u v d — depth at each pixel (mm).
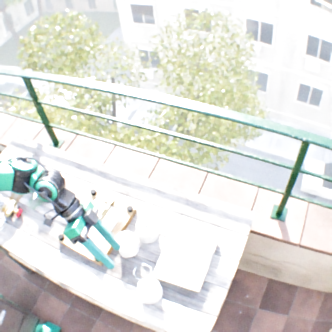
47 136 1774
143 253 1094
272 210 1337
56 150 1436
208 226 1131
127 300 993
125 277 1045
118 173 1318
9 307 1164
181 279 984
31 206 1260
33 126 1843
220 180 1471
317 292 1559
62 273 1071
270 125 978
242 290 1659
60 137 1755
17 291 1763
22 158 776
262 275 1690
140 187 1264
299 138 938
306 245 1219
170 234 1087
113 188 1275
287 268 1494
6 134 1834
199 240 1061
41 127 1827
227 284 991
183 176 1507
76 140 1726
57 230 1181
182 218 1162
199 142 1195
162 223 1158
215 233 1111
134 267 1065
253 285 1667
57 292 1754
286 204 1352
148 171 1546
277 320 1508
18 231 1192
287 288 1619
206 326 911
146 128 1267
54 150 1437
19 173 759
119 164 1591
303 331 1418
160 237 1125
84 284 1040
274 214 1324
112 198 1197
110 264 860
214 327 1547
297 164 1038
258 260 1553
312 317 1463
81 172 1341
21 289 1772
